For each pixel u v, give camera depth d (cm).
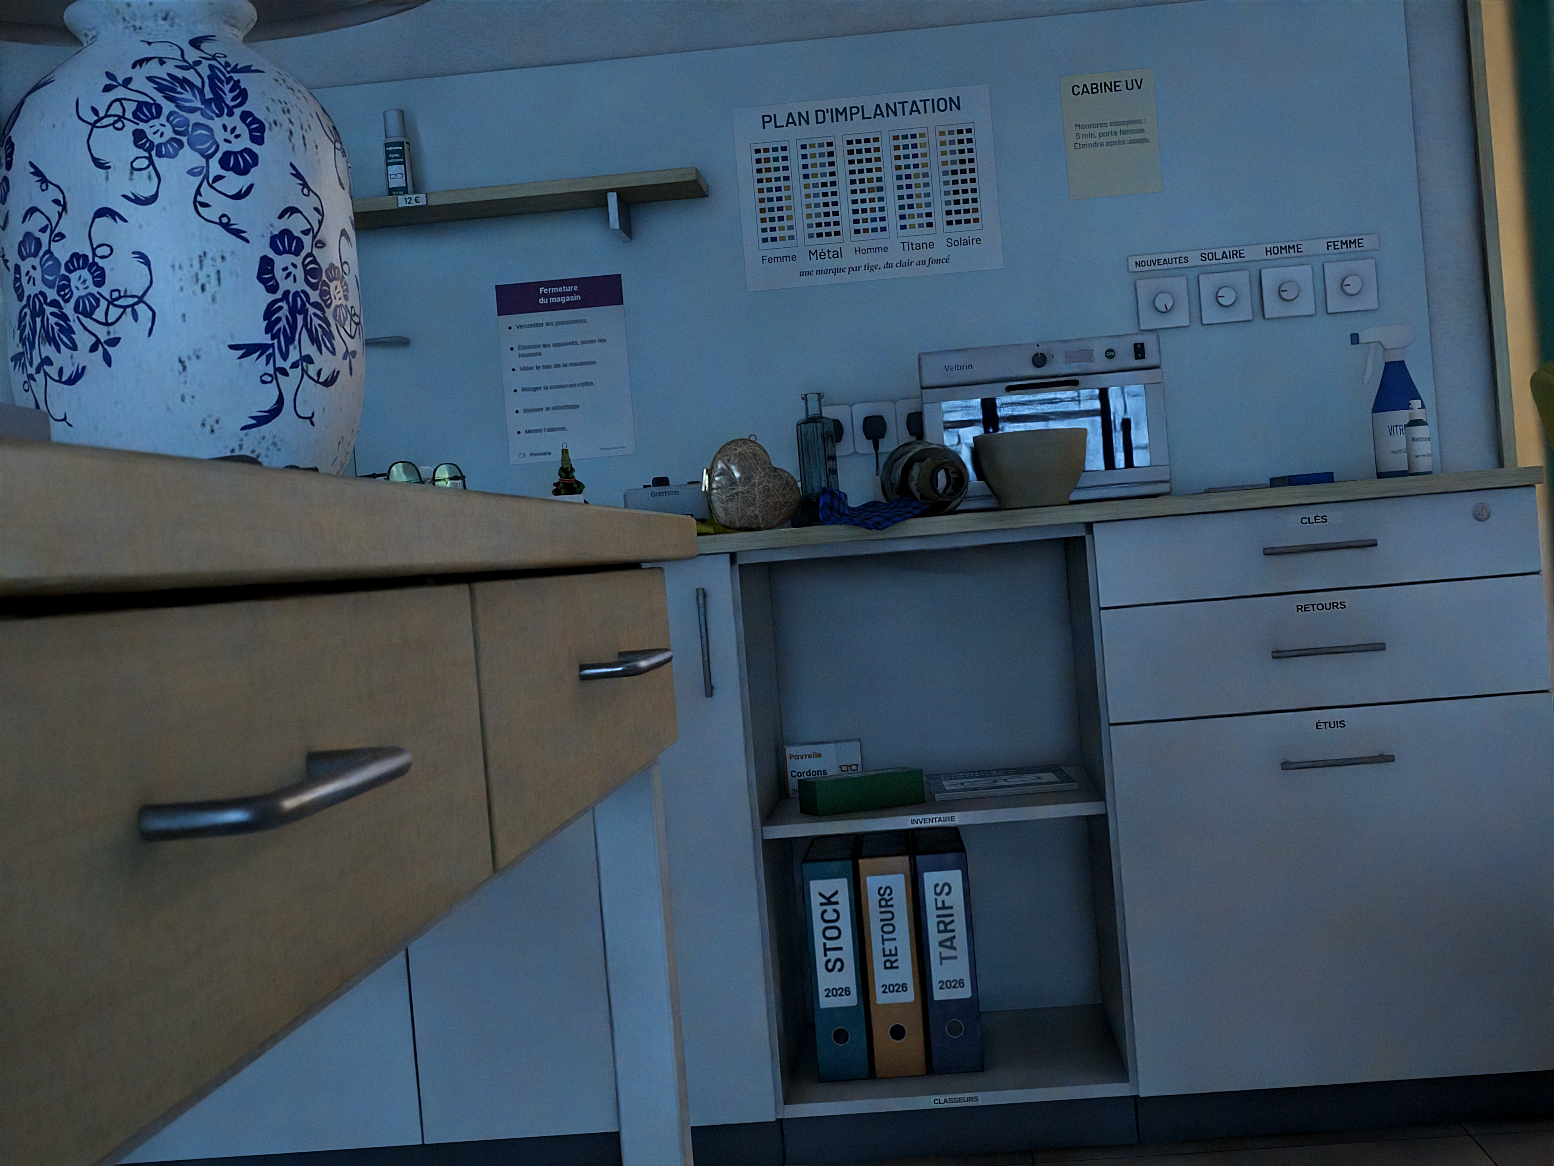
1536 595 308.8
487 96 376.5
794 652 373.2
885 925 329.9
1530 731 309.2
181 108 118.1
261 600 73.3
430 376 378.0
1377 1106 318.3
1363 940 311.2
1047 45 370.0
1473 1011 310.3
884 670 372.2
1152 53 368.8
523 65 376.9
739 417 374.5
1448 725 309.9
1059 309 370.5
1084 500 340.0
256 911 70.0
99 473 54.1
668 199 373.2
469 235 377.1
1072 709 370.1
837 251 372.9
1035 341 370.9
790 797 356.0
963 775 357.7
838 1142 323.7
